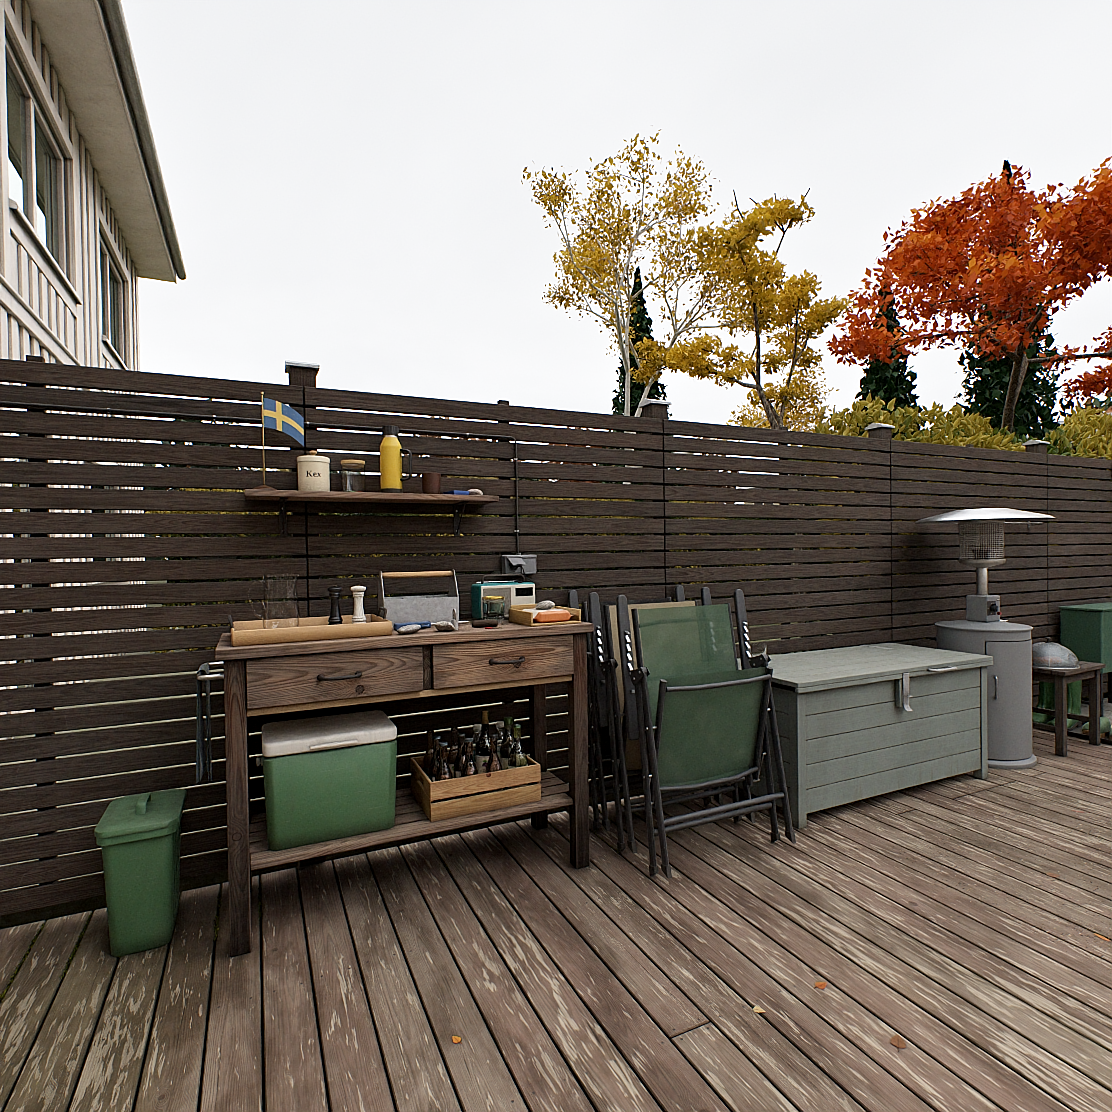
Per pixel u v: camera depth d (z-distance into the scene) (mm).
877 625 3627
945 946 1815
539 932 1913
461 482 2573
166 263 8996
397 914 2021
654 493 2972
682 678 2265
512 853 2418
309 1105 1322
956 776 3159
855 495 3545
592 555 2833
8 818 1960
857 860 2325
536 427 2714
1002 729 3265
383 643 1973
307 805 1955
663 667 2419
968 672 3065
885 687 2814
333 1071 1409
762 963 1754
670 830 2261
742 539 3200
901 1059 1417
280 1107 1318
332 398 2360
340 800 1997
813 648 3413
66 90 5655
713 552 3123
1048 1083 1348
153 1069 1422
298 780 1941
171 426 2140
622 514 2899
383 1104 1322
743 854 2383
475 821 2138
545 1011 1583
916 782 2906
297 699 1878
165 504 2134
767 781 2487
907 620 3736
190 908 2075
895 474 3685
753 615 3233
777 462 3298
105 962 1803
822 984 1663
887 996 1617
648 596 2961
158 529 2125
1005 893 2088
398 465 2352
